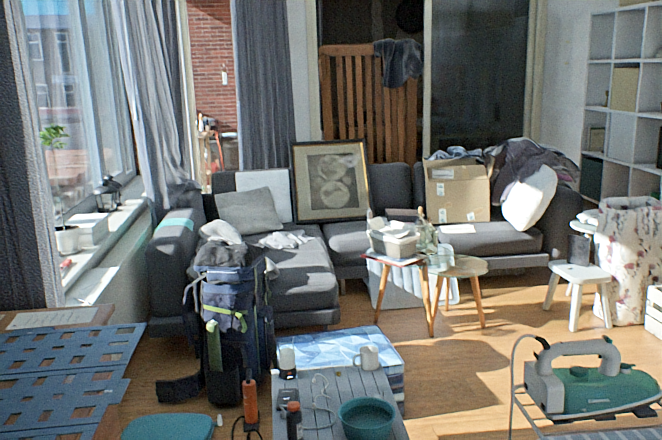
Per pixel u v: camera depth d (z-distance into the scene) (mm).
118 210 4062
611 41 5027
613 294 3701
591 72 5071
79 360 1446
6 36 1899
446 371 3258
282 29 5474
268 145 5714
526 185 4237
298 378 2426
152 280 3413
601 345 1288
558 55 5950
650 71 4357
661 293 3523
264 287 3135
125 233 3957
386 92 6072
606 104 4980
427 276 3635
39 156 2089
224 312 2935
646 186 4562
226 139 9432
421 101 8925
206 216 4951
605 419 1289
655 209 3615
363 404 2126
